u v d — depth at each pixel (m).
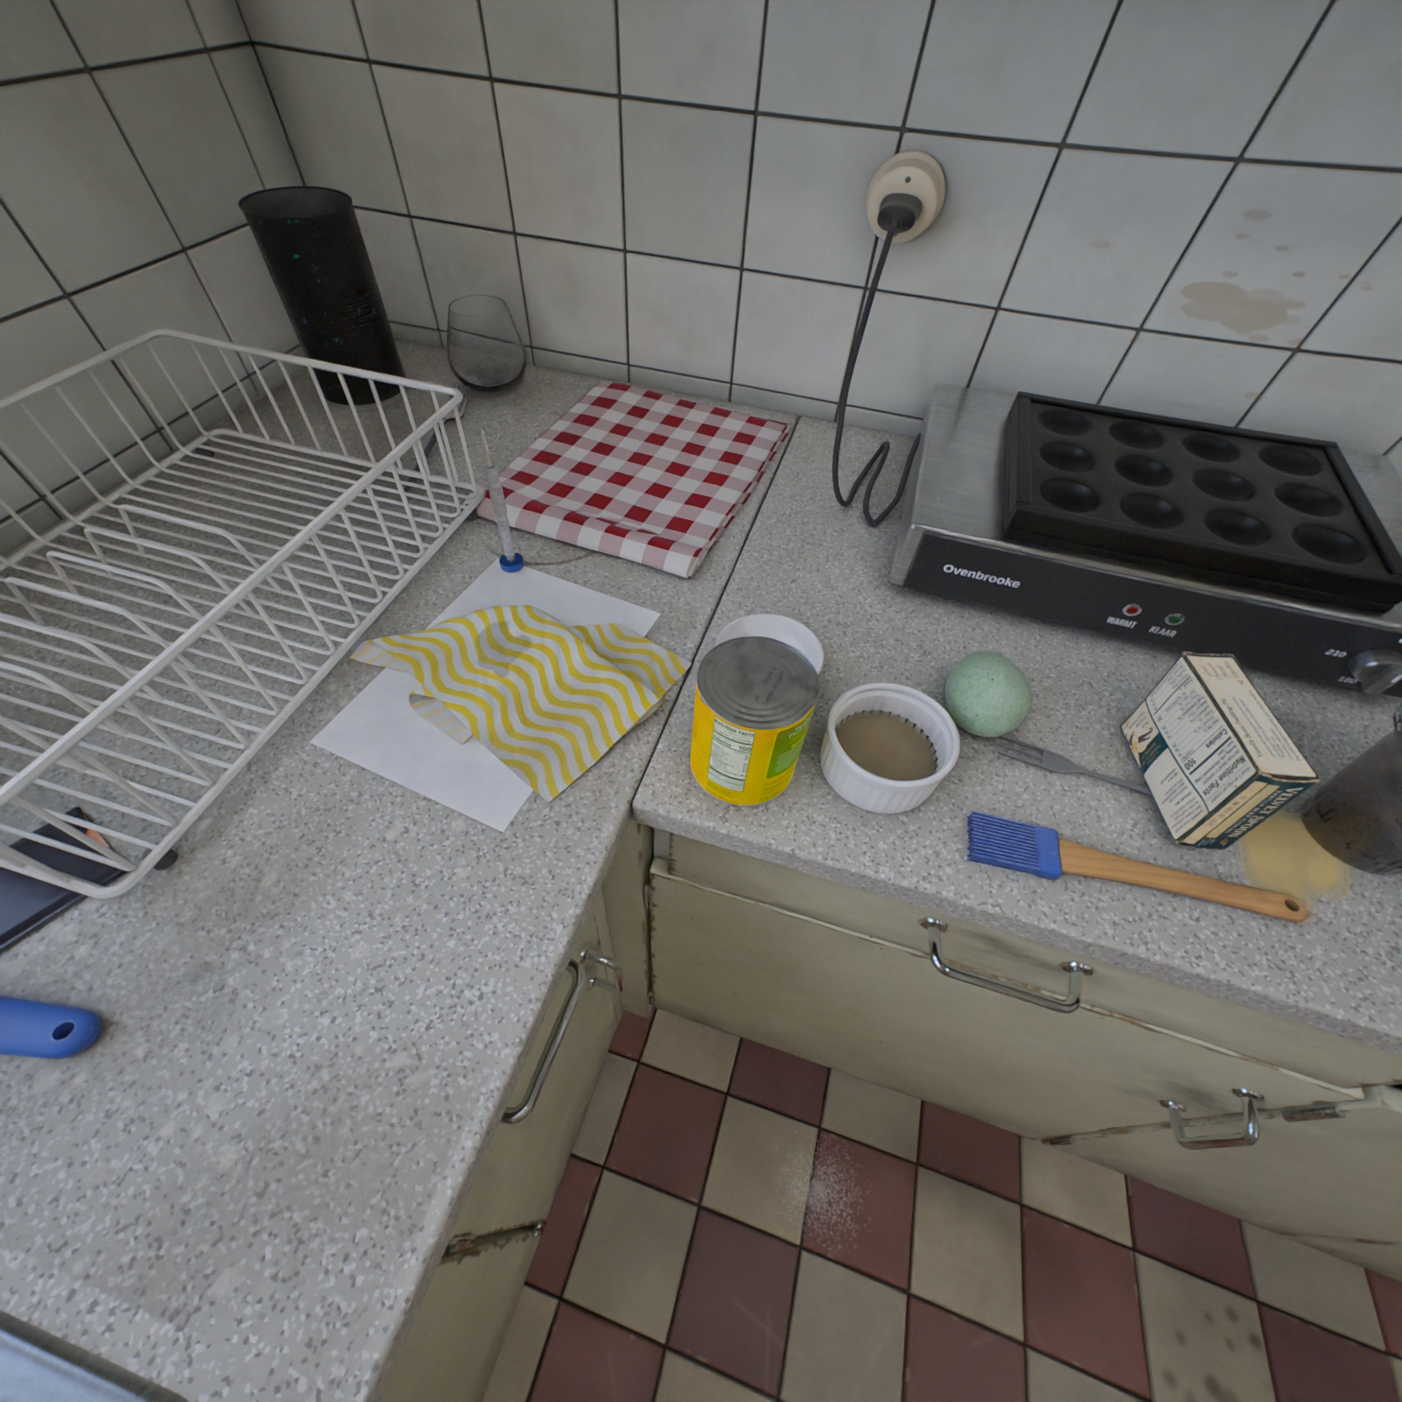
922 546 0.566
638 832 0.581
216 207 0.711
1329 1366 0.956
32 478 0.585
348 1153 0.340
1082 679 0.565
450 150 0.722
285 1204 0.328
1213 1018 0.521
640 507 0.685
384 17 0.655
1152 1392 0.932
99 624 0.543
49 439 0.589
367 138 0.740
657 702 0.527
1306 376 0.649
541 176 0.714
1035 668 0.571
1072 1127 0.883
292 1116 0.349
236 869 0.432
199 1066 0.362
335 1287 0.310
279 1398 0.290
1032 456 0.586
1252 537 0.536
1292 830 0.479
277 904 0.419
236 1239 0.320
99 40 0.592
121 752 0.485
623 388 0.836
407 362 0.877
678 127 0.646
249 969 0.394
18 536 0.622
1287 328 0.626
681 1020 1.190
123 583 0.595
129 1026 0.374
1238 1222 1.046
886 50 0.566
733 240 0.704
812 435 0.797
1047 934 0.436
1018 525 0.538
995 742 0.519
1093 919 0.432
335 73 0.704
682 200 0.691
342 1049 0.369
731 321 0.768
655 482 0.713
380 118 0.721
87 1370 0.292
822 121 0.614
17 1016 0.362
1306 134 0.536
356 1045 0.371
